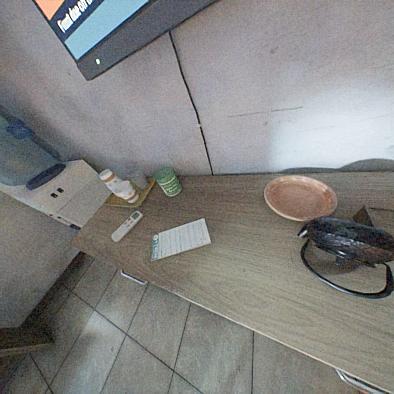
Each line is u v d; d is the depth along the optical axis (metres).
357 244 0.207
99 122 0.576
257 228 0.367
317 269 0.274
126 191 0.569
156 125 0.496
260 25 0.254
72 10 0.224
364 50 0.239
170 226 0.467
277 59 0.280
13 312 1.098
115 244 0.493
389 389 0.175
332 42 0.243
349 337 0.210
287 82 0.301
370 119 0.304
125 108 0.484
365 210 0.276
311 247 0.301
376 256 0.202
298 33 0.248
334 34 0.237
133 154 0.667
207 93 0.367
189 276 0.341
